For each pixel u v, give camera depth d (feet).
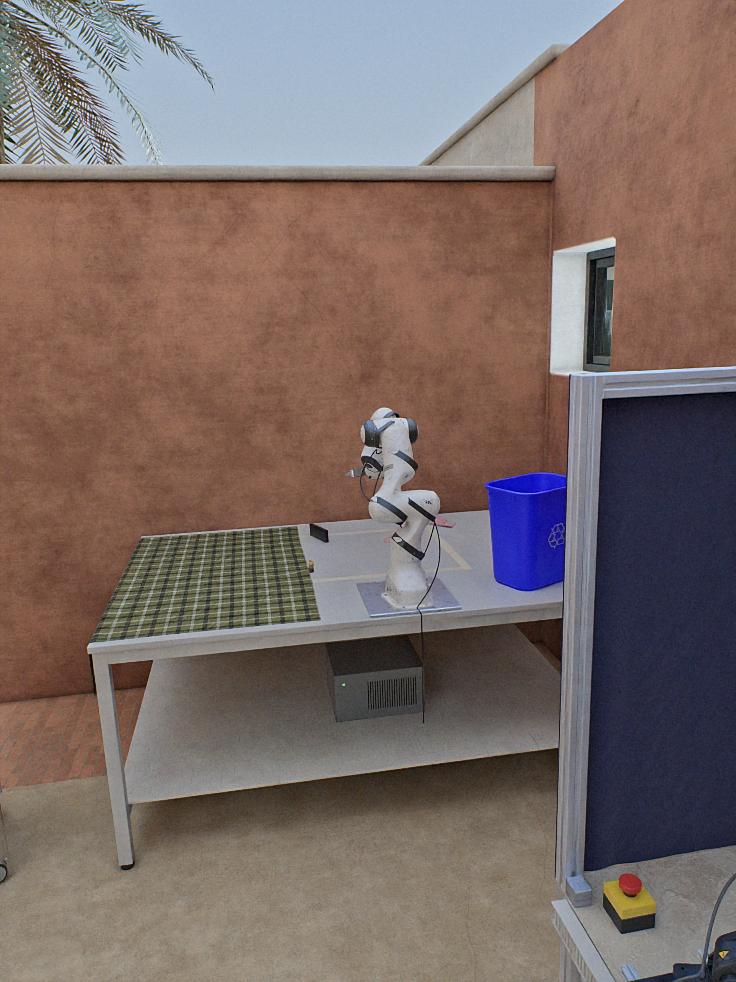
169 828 8.973
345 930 7.374
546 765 9.987
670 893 4.611
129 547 11.997
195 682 11.040
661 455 4.257
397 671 9.779
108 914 7.677
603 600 4.391
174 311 11.322
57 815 9.285
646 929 4.347
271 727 9.727
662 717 4.663
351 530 11.660
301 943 7.236
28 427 11.312
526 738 9.276
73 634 12.147
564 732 4.472
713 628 4.593
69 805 9.475
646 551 4.381
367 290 11.776
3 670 12.070
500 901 7.677
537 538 8.603
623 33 9.537
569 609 4.290
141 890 7.992
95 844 8.735
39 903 7.856
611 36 9.831
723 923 4.371
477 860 8.271
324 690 10.668
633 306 9.770
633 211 9.605
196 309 11.373
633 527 4.326
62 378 11.245
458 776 9.810
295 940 7.274
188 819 9.127
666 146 8.787
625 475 4.233
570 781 4.461
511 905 7.619
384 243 11.663
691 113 8.276
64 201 10.717
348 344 11.911
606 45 9.973
